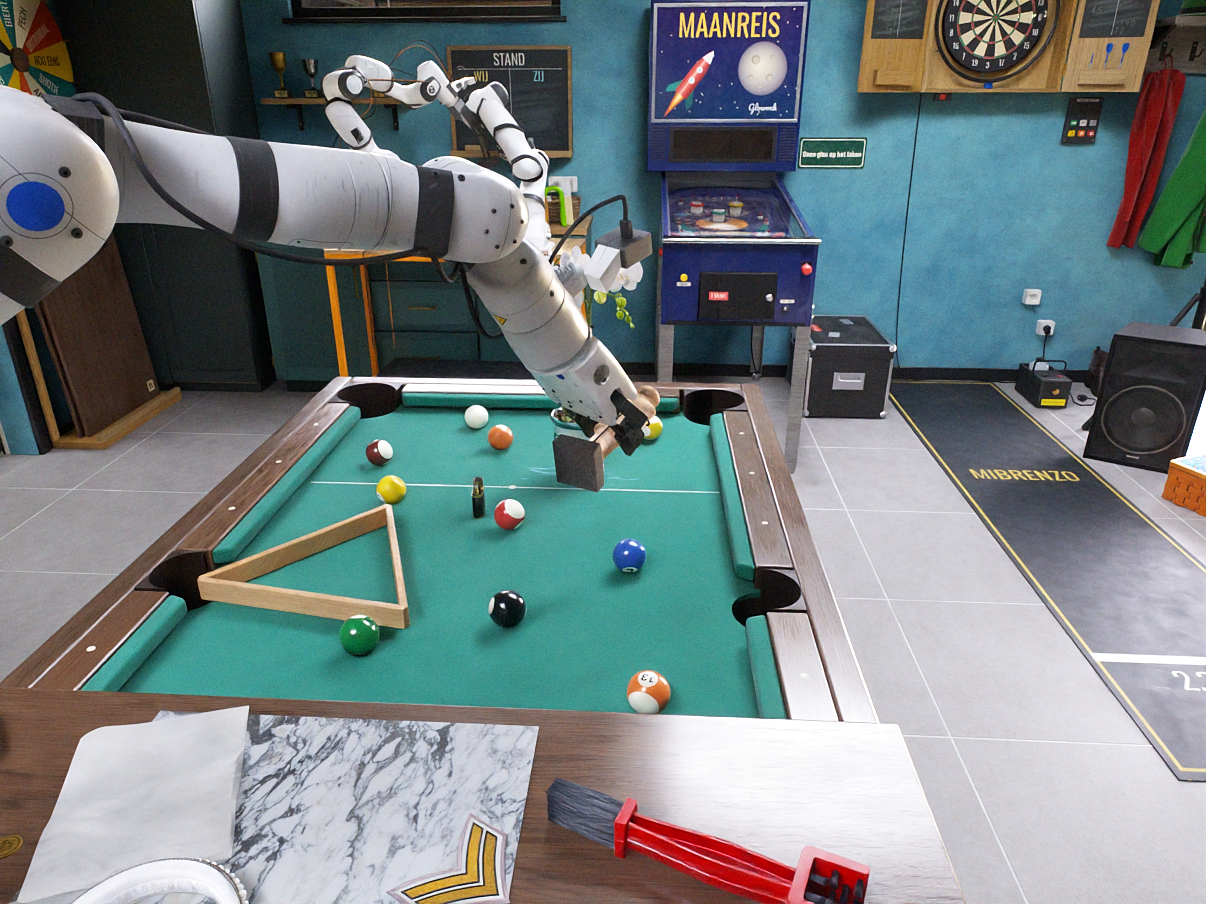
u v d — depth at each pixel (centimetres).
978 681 222.4
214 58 377.3
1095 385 429.5
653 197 424.0
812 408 397.4
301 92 414.5
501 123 342.3
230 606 118.0
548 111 409.8
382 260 60.2
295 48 406.6
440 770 79.7
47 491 328.7
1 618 249.8
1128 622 246.1
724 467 152.0
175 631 112.6
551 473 158.5
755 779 79.0
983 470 344.1
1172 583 265.4
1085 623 245.7
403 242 62.9
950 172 410.7
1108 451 350.8
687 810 75.6
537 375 81.6
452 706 88.4
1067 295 430.7
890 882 68.7
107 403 382.0
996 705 213.8
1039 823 179.5
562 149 416.4
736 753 82.1
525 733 84.3
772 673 98.5
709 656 107.4
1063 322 436.3
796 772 79.8
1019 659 230.9
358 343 417.2
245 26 404.1
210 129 379.0
